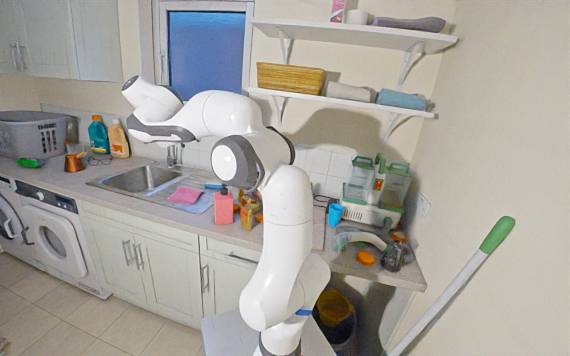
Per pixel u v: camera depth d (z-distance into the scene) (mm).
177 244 1059
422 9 989
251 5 1256
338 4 911
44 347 1117
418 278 806
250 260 991
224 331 726
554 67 419
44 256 1383
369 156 1273
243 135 442
